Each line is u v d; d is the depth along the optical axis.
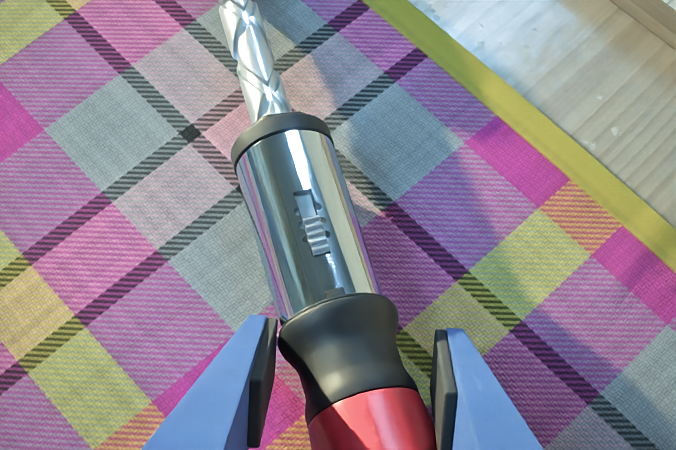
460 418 0.179
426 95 0.255
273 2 0.266
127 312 0.231
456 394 0.186
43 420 0.221
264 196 0.222
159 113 0.252
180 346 0.228
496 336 0.229
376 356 0.205
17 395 0.223
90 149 0.248
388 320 0.211
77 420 0.221
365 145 0.249
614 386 0.225
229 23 0.247
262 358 0.196
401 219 0.241
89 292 0.233
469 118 0.252
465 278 0.235
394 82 0.256
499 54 0.266
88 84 0.256
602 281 0.235
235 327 0.230
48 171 0.246
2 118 0.252
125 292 0.233
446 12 0.271
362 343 0.205
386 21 0.264
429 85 0.256
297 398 0.223
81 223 0.240
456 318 0.231
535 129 0.251
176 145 0.249
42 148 0.248
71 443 0.219
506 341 0.229
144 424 0.221
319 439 0.200
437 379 0.203
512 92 0.255
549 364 0.227
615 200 0.243
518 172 0.246
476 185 0.245
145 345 0.228
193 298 0.233
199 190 0.244
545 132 0.251
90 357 0.227
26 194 0.243
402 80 0.256
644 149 0.255
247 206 0.227
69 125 0.251
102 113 0.252
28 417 0.221
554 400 0.223
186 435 0.154
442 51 0.260
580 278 0.235
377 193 0.244
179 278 0.235
